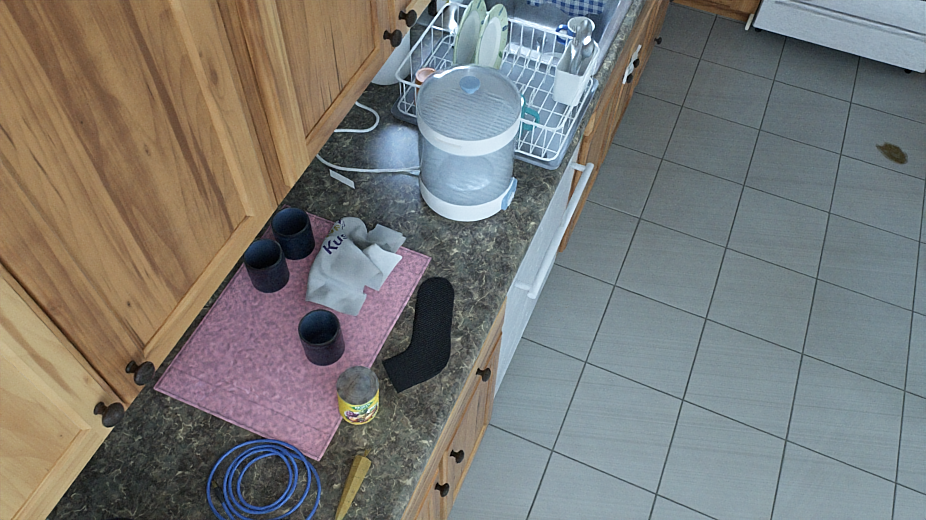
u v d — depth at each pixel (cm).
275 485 134.5
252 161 104.2
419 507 155.9
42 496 86.5
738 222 287.3
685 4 362.3
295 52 106.4
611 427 238.5
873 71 338.8
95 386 88.6
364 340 151.2
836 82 334.0
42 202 72.1
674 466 231.8
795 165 304.9
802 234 284.8
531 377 247.8
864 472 232.3
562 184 205.6
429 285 158.8
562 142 180.7
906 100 328.5
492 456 232.1
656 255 277.4
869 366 253.4
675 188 296.3
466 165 173.0
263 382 145.4
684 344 256.4
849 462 234.0
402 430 141.0
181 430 139.9
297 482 134.9
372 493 134.1
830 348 256.9
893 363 254.3
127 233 85.5
